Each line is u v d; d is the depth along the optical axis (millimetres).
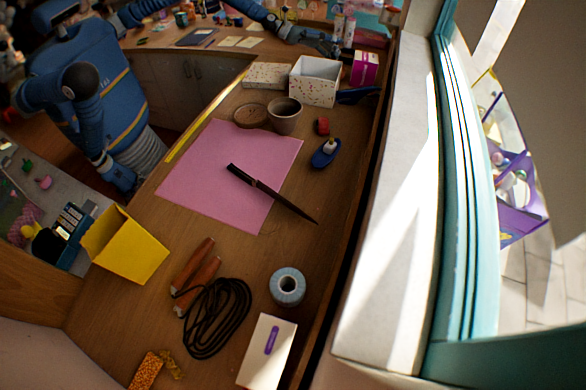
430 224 407
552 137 192
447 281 326
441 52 710
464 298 292
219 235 609
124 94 946
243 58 1151
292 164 730
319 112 860
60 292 440
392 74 978
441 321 296
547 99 202
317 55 1107
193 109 1665
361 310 334
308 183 695
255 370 361
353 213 579
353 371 206
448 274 331
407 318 325
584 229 129
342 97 854
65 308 458
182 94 1562
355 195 605
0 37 1643
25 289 337
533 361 119
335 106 882
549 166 193
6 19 1617
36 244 582
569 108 162
